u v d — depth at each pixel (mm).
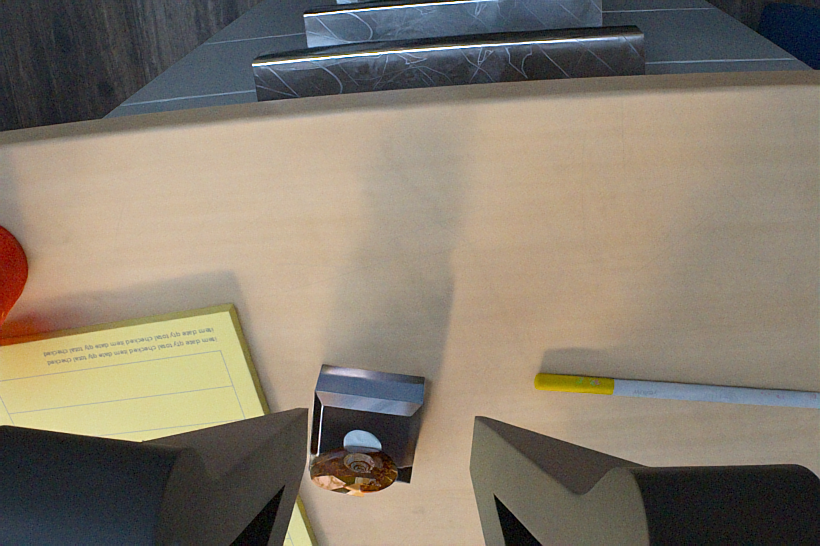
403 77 480
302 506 502
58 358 457
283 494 137
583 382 451
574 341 449
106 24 1112
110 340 450
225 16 1104
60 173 419
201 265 439
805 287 429
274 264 437
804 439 470
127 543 78
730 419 466
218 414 468
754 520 82
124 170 418
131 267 441
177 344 449
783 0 1058
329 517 508
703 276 429
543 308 441
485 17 623
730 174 405
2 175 421
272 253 434
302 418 149
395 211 421
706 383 456
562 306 440
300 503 499
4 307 409
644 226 419
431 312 445
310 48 495
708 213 414
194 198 423
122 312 453
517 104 396
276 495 136
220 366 454
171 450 84
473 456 154
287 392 470
